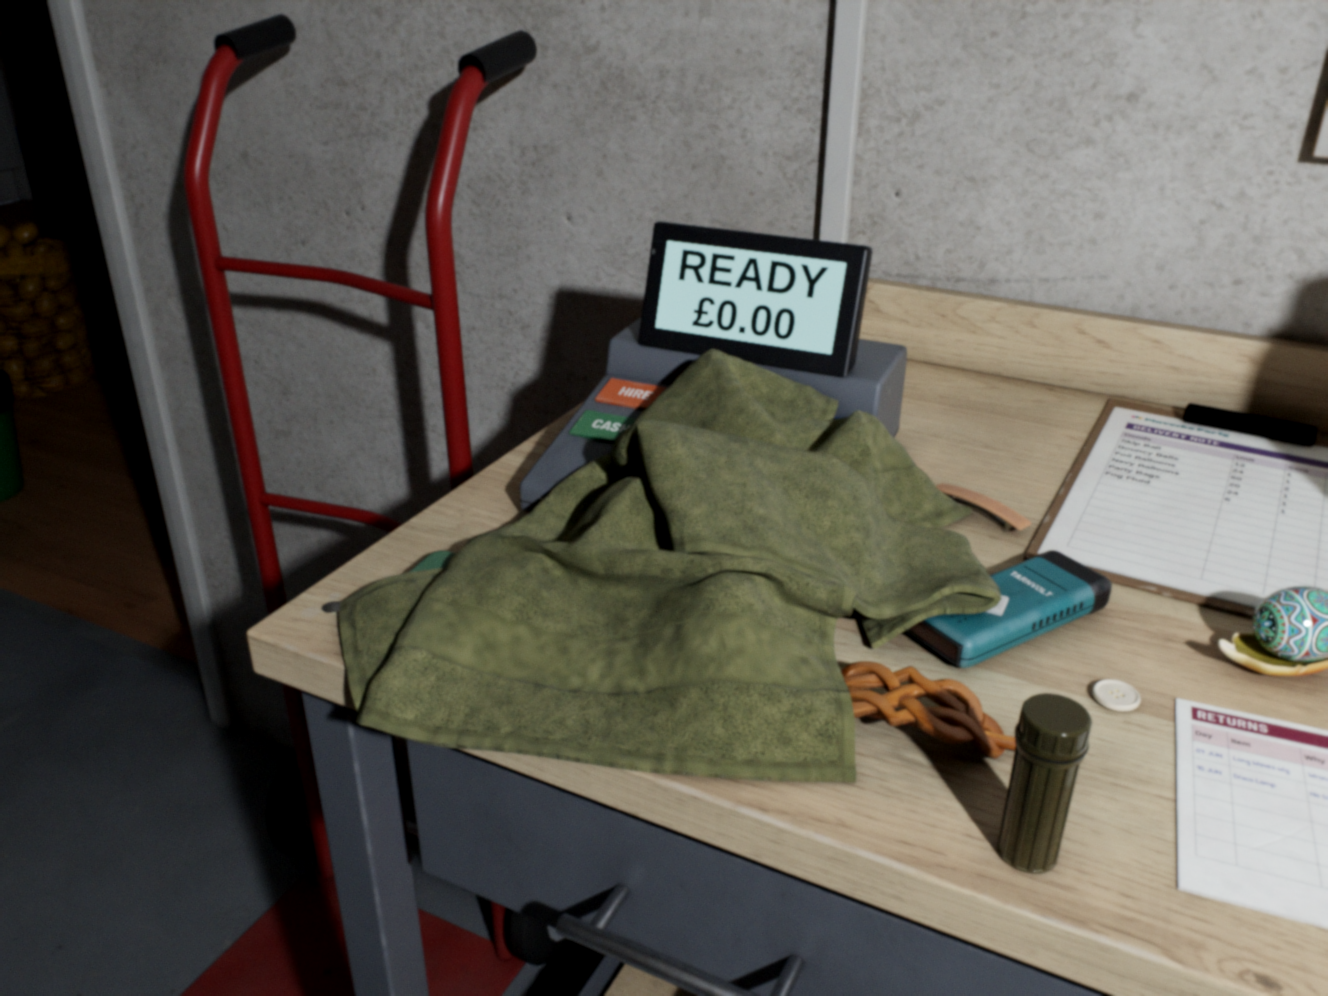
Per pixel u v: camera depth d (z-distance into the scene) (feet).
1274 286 3.108
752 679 1.953
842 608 2.028
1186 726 2.026
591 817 2.175
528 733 1.986
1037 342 3.396
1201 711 2.064
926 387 3.410
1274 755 1.960
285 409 5.154
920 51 3.272
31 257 10.045
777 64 3.476
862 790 1.882
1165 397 3.293
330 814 2.561
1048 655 2.219
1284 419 3.171
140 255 5.167
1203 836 1.790
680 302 2.864
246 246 4.836
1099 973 1.647
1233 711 2.064
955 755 1.960
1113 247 3.255
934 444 3.060
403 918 2.744
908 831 1.801
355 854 2.584
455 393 3.729
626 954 2.074
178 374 5.396
